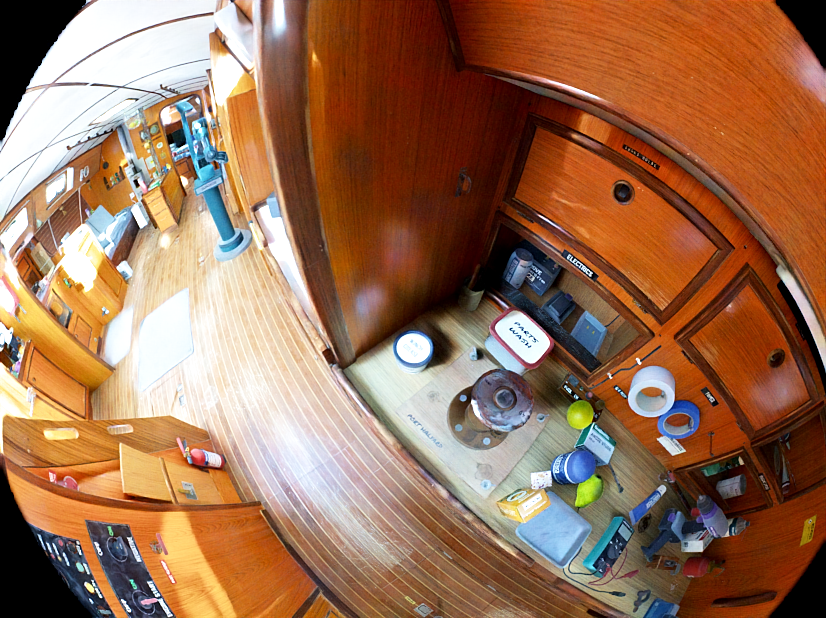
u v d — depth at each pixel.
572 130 0.292
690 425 0.276
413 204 0.365
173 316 1.344
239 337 1.388
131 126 0.785
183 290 1.523
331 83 0.155
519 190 0.447
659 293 0.311
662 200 0.241
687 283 0.257
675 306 0.286
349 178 0.255
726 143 0.065
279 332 1.475
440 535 0.867
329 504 0.897
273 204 0.757
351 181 0.260
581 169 0.327
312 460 1.030
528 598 0.589
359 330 0.492
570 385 0.544
